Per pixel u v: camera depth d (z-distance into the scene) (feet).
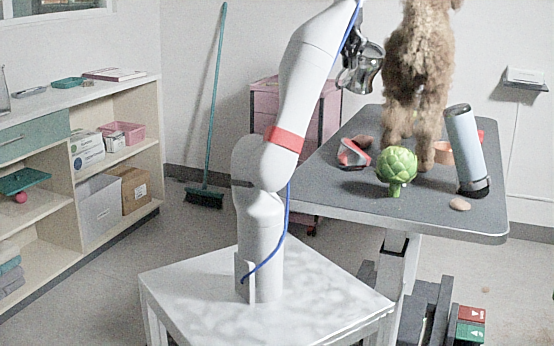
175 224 9.624
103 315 6.795
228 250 3.850
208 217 9.964
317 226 9.712
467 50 8.579
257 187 2.936
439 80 4.408
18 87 7.388
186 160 11.628
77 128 8.811
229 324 2.985
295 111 2.871
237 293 3.305
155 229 9.394
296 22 9.626
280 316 3.078
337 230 9.566
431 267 8.291
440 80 4.465
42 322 6.496
